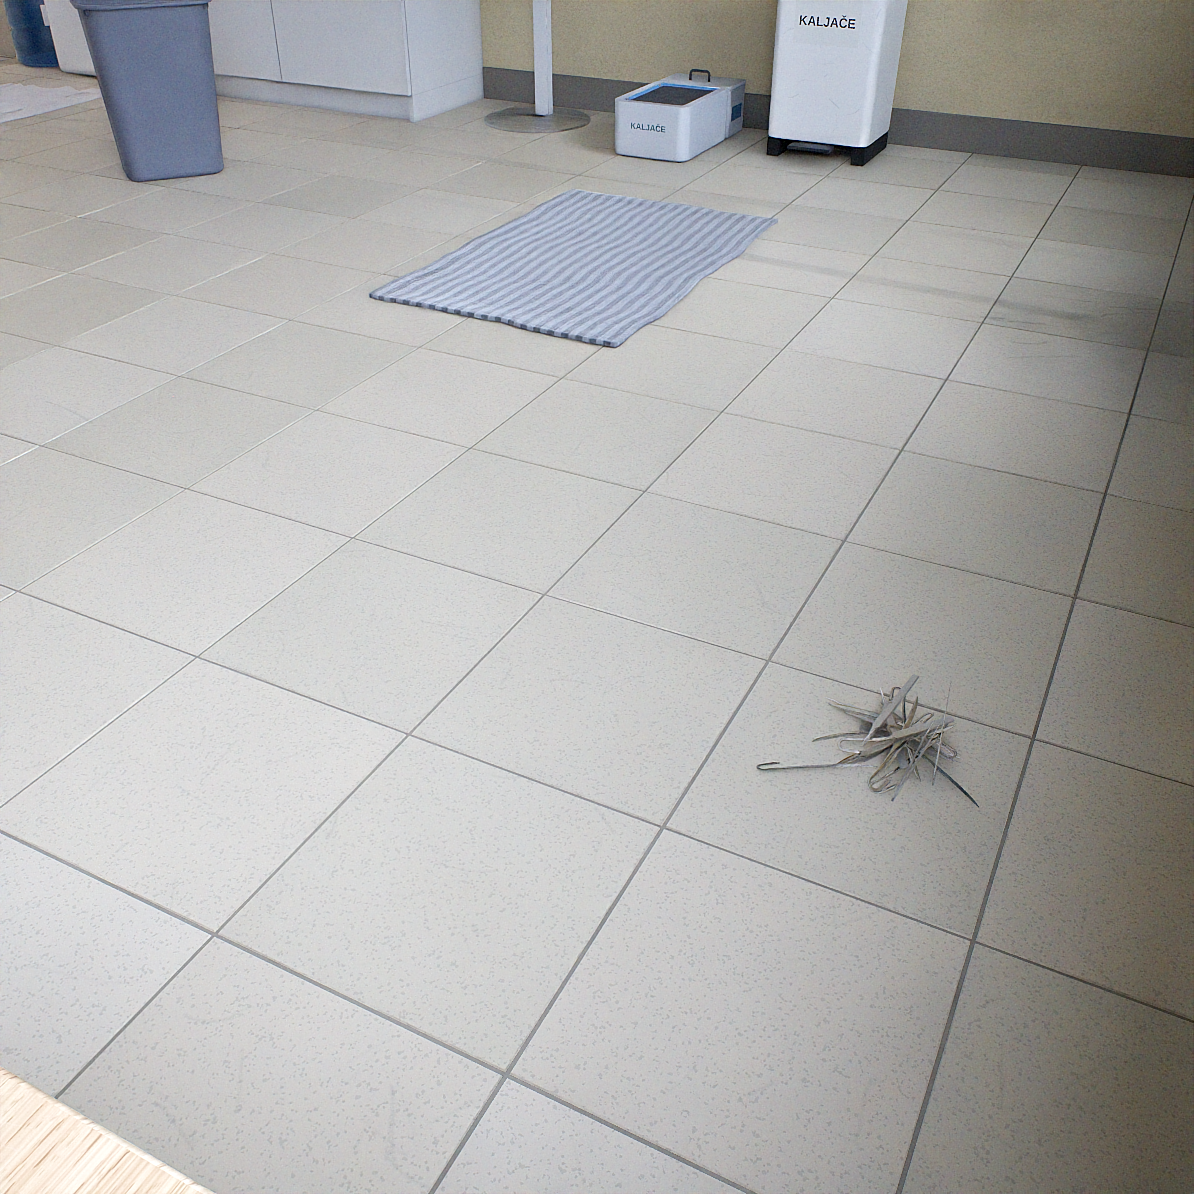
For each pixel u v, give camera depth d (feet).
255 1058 3.028
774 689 4.297
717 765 3.955
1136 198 9.694
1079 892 3.493
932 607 4.737
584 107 12.499
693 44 11.654
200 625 4.628
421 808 3.784
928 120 10.981
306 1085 2.964
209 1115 2.896
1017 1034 3.089
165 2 9.334
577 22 12.088
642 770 3.934
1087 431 6.075
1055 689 4.298
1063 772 3.928
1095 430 6.084
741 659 4.448
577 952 3.309
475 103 12.770
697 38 11.606
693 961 3.283
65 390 6.488
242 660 4.438
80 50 13.701
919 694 4.273
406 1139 2.844
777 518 5.328
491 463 5.772
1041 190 9.893
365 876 3.543
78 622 4.644
